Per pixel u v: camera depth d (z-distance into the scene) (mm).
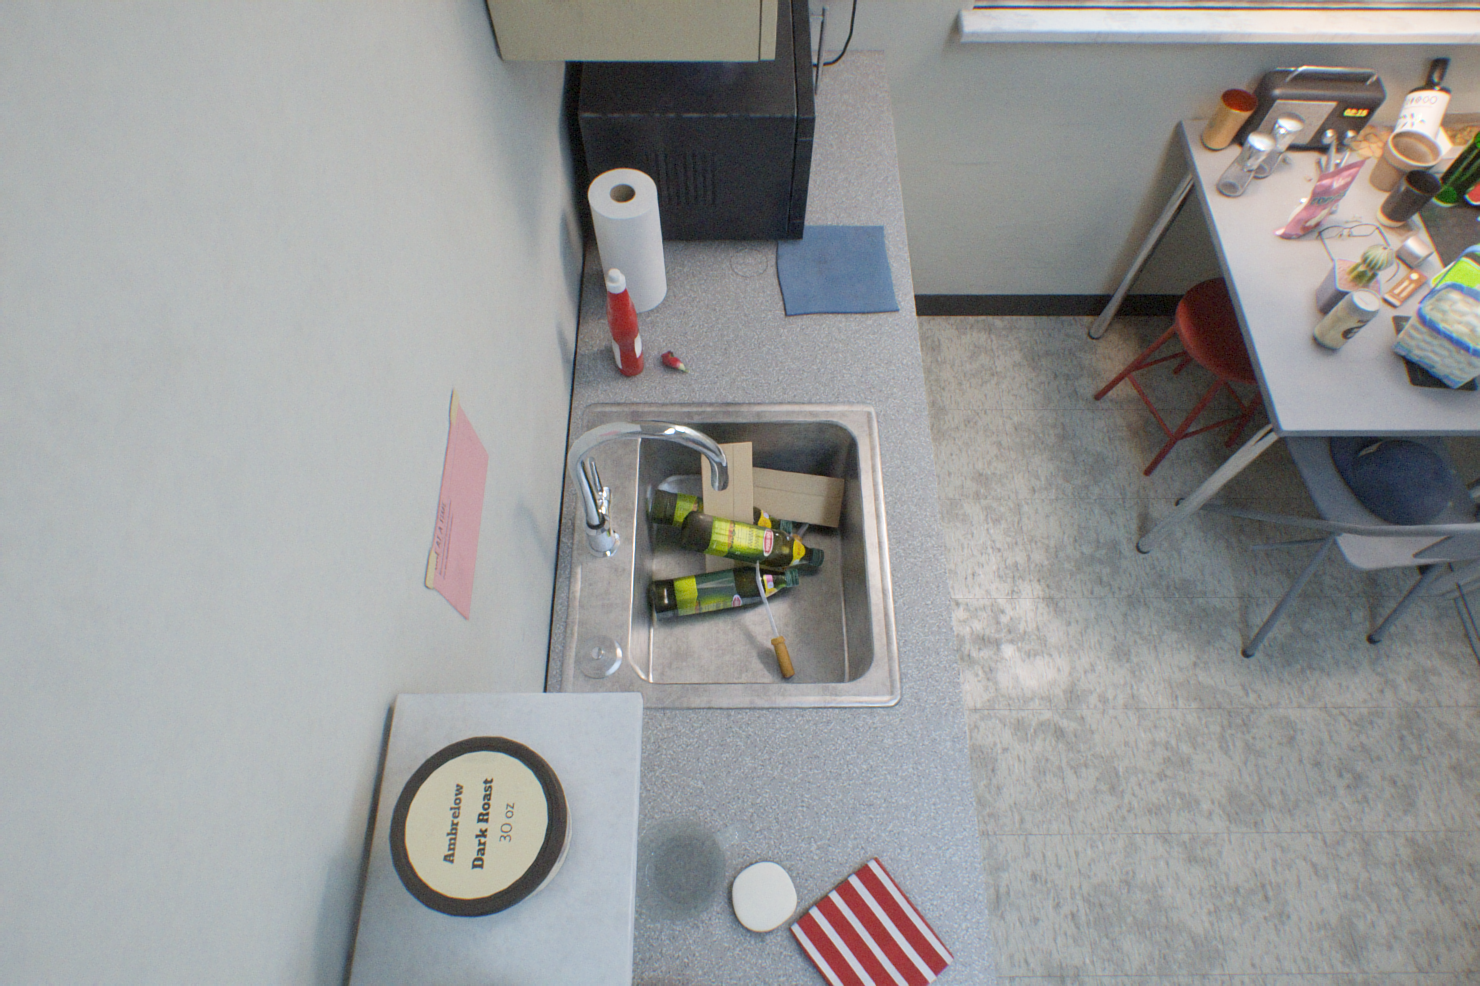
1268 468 2468
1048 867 2002
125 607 389
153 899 407
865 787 1197
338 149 603
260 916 500
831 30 1825
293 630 539
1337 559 2348
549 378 1311
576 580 1322
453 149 856
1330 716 2162
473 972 600
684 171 1457
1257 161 1826
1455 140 1952
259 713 500
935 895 1139
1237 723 2152
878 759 1214
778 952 1108
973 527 2378
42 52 343
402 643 718
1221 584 2312
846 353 1515
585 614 1300
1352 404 1683
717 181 1478
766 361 1506
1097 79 1938
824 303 1556
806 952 1099
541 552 1251
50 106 347
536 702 682
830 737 1227
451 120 850
